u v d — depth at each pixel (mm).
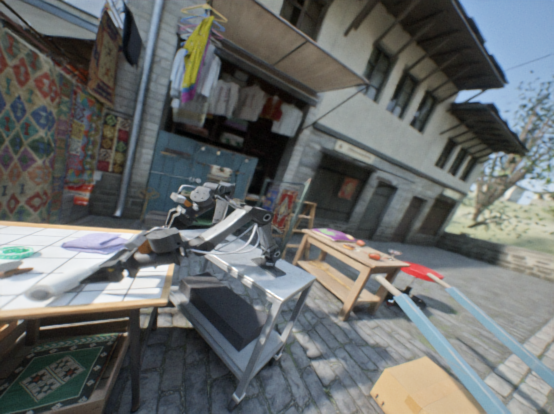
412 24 3413
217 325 892
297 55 2220
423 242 7080
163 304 461
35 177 1475
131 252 466
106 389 587
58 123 1594
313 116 3466
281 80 2972
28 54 1195
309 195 4163
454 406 762
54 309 373
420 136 4889
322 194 4305
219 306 950
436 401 767
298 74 2788
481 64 3748
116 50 2019
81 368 735
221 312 910
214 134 3961
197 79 1792
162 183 2850
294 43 1980
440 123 5039
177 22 2299
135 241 428
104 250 626
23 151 1358
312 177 3930
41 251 559
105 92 2021
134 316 534
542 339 1825
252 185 4716
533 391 1146
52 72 1409
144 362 833
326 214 4582
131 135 2421
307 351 1082
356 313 1583
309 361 1024
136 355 583
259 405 763
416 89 4335
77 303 399
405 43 3725
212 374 844
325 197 4375
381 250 4553
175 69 1863
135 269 463
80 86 1698
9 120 1196
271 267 811
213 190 677
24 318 353
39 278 448
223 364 900
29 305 370
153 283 521
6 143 1215
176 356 891
